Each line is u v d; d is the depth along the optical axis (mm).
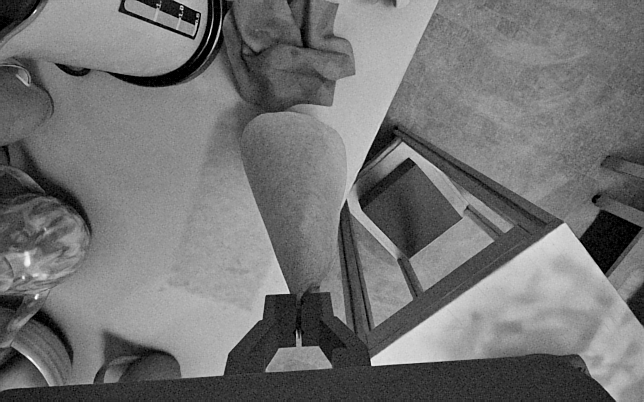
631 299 1268
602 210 1437
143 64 296
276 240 200
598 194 1411
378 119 403
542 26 1188
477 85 1254
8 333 386
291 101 380
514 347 483
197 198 435
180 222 447
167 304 492
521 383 99
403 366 104
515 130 1314
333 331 126
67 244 386
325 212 205
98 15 207
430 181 1117
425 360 490
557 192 1406
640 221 1192
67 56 227
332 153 277
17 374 455
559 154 1349
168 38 286
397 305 1595
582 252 430
